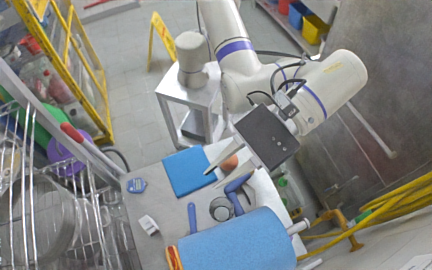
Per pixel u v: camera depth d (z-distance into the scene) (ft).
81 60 5.462
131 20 10.032
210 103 4.307
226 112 6.138
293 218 5.500
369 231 2.454
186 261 1.265
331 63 1.436
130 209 2.831
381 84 2.609
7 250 1.750
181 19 9.894
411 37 1.977
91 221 2.602
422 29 1.820
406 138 2.459
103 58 8.676
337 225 4.457
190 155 3.189
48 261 1.758
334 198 4.484
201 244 1.347
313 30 7.403
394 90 2.441
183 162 3.136
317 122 1.457
